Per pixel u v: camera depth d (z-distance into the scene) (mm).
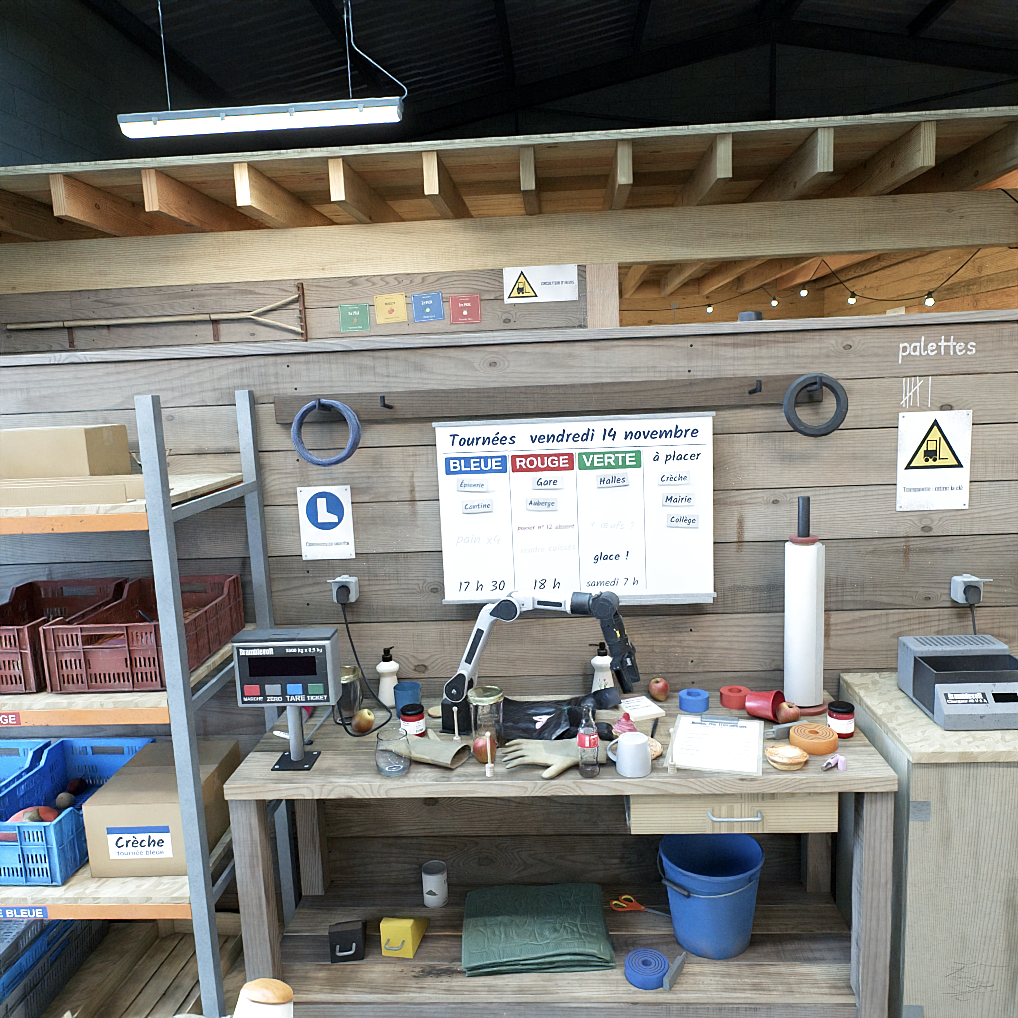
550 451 2391
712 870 2446
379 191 4887
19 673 2019
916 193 5105
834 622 2470
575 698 2444
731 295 10312
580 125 10126
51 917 2063
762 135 4050
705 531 2403
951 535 2424
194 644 2151
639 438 2371
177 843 2105
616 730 2189
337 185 4144
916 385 2352
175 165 4135
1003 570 2420
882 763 2024
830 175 4976
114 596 2412
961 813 1998
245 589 2554
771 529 2437
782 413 2384
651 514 2403
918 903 2040
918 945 2057
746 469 2415
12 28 5433
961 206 4595
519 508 2422
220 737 2635
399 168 4380
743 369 2372
